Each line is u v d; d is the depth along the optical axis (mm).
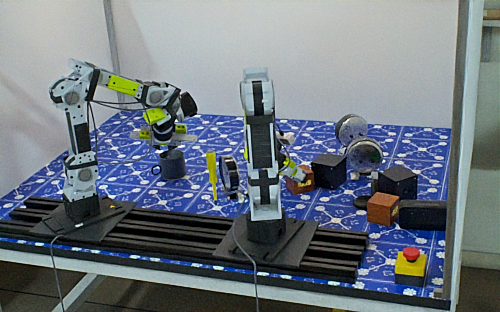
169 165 2307
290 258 1772
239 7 2652
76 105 1895
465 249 3061
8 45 2283
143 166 2460
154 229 1967
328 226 1996
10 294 3128
